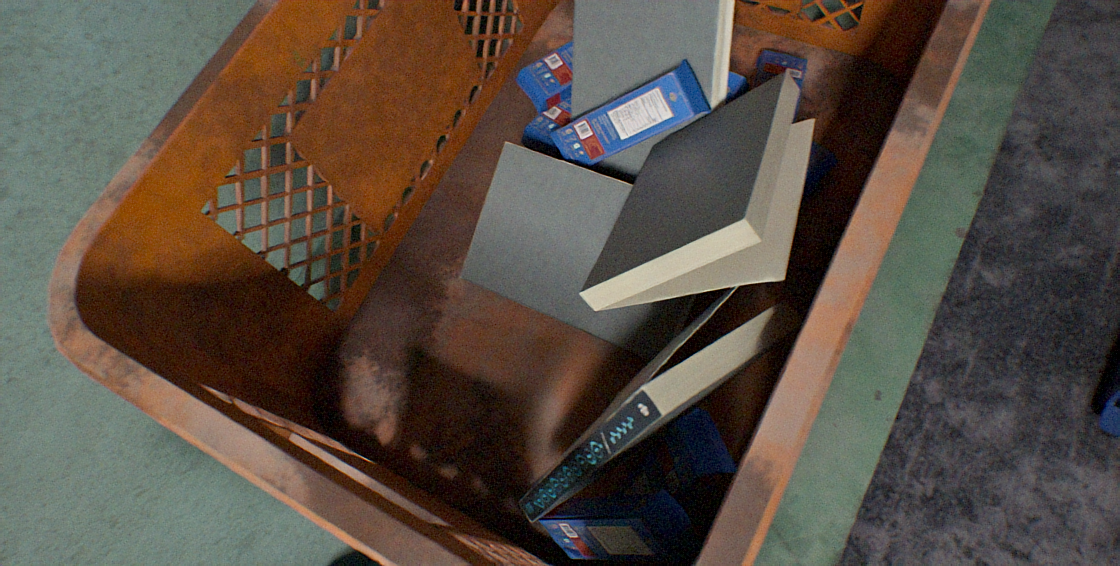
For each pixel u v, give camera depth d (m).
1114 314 1.617
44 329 0.484
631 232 0.453
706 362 0.359
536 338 0.569
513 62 0.677
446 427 0.554
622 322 0.537
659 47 0.536
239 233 0.475
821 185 0.579
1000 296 1.676
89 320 0.375
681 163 0.486
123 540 0.615
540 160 0.562
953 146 0.585
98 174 0.477
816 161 0.561
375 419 0.566
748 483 0.283
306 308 0.554
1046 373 1.593
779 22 0.631
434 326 0.589
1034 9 0.622
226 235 0.466
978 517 1.506
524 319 0.578
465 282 0.600
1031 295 1.665
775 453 0.286
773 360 0.530
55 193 0.457
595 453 0.384
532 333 0.572
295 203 0.645
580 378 0.550
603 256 0.453
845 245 0.315
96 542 0.590
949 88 0.338
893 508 1.541
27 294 0.466
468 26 0.769
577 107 0.580
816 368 0.296
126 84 0.471
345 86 0.507
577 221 0.551
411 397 0.568
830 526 0.491
